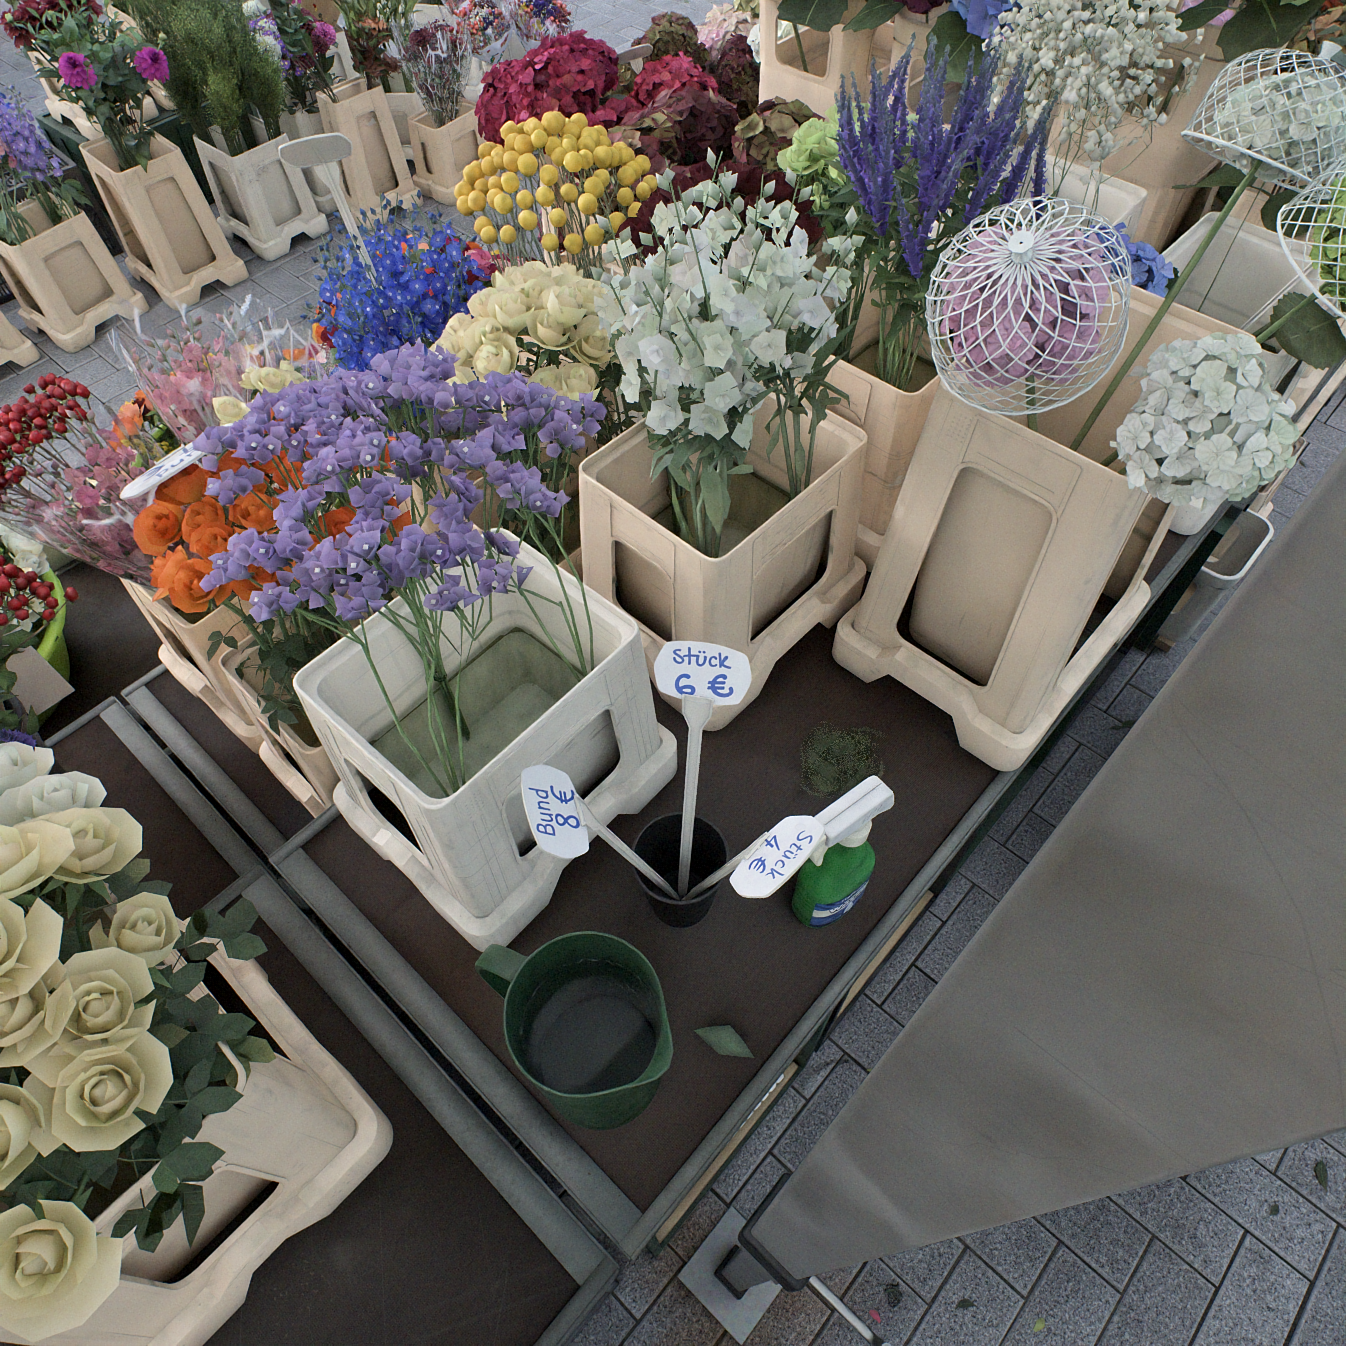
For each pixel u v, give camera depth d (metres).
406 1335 0.751
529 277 1.051
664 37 2.031
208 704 1.314
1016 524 0.856
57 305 2.803
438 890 0.910
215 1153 0.570
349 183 3.186
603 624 0.864
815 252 1.594
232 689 1.230
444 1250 0.784
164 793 1.296
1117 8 0.974
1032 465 0.784
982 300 0.614
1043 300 0.574
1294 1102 0.109
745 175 1.174
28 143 2.666
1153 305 0.879
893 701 1.094
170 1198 0.582
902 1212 0.288
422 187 3.377
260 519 0.859
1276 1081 0.109
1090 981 0.124
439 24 3.120
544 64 1.807
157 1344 0.704
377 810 0.922
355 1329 0.753
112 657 1.681
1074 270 0.603
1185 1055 0.119
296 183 3.112
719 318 0.837
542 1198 0.804
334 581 0.563
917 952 1.786
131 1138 0.609
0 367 2.860
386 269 1.243
